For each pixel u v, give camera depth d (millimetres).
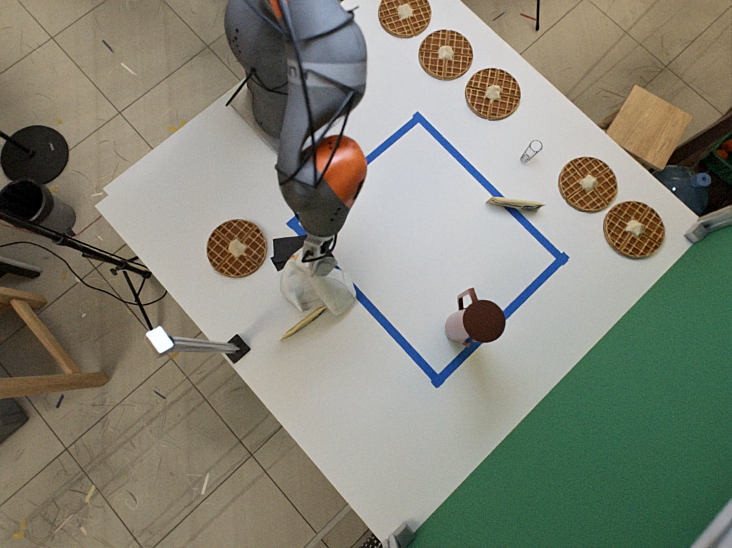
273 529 1993
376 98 1404
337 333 1261
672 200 1354
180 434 2063
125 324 2155
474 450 1207
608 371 1070
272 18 950
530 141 1384
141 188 1334
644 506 646
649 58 2481
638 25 2521
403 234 1320
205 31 2470
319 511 2010
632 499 675
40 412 2072
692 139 1969
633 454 756
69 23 2464
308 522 2000
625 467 745
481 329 1021
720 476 591
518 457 1061
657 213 1327
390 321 1270
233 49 1017
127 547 1970
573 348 1264
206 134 1371
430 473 1194
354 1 1473
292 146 757
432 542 1044
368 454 1200
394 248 1312
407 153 1370
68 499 2004
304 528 1995
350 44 688
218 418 2079
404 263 1303
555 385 1241
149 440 2056
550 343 1266
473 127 1390
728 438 632
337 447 1203
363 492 1182
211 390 2103
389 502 1178
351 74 707
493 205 1342
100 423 2067
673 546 559
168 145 1365
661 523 600
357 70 712
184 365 2123
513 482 983
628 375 983
